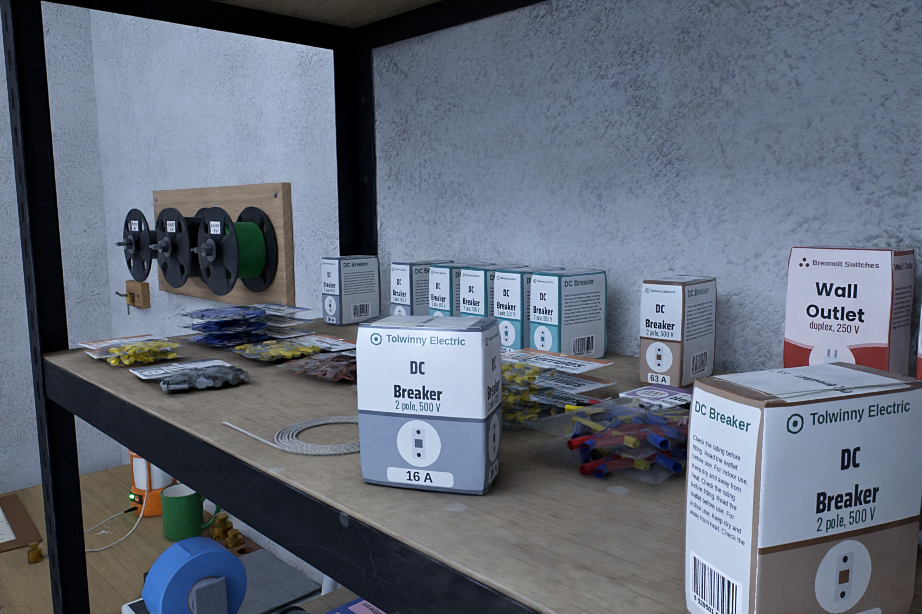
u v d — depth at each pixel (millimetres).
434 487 388
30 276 761
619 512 362
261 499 433
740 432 234
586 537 335
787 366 562
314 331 919
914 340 568
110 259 1893
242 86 1300
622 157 743
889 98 564
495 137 868
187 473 511
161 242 1341
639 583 293
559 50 788
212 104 1391
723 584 245
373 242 1053
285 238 1214
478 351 372
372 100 1032
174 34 1483
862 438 239
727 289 675
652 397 503
